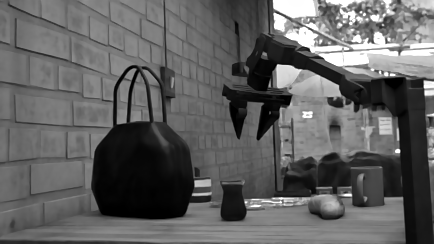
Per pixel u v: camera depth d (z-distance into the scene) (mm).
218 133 2996
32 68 1268
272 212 1271
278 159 5170
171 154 1215
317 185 4562
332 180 4515
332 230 980
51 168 1323
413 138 769
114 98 1350
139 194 1236
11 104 1185
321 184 4576
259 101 1091
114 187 1288
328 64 932
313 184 4553
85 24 1534
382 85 773
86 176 1496
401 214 1155
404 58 6307
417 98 782
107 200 1310
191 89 2523
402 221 1056
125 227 1112
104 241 962
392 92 782
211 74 2898
